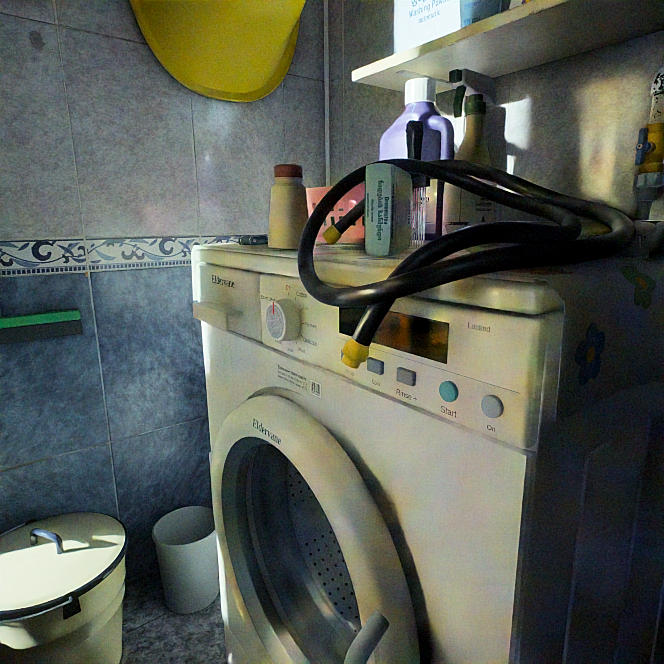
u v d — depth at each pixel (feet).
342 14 4.017
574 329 1.016
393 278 1.176
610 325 1.120
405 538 1.497
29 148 3.062
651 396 1.509
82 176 3.265
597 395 1.134
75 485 3.586
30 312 3.219
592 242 1.117
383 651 1.449
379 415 1.513
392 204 1.620
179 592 3.577
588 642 1.521
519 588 1.188
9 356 3.191
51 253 3.233
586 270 1.158
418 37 2.971
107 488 3.734
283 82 4.039
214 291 2.381
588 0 1.955
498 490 1.185
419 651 1.484
